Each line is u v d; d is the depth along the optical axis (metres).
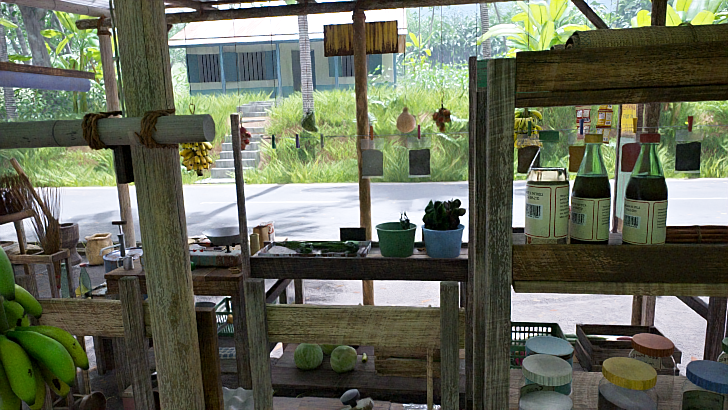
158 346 0.904
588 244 0.897
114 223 3.202
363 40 3.100
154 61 0.822
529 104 0.862
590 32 0.937
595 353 2.554
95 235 5.965
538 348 1.228
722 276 0.865
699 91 0.820
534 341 1.265
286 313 1.001
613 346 2.844
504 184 0.891
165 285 0.880
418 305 4.265
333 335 0.995
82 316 1.073
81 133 0.784
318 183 12.019
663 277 0.880
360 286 4.791
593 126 13.043
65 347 0.859
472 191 2.277
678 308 4.012
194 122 0.756
